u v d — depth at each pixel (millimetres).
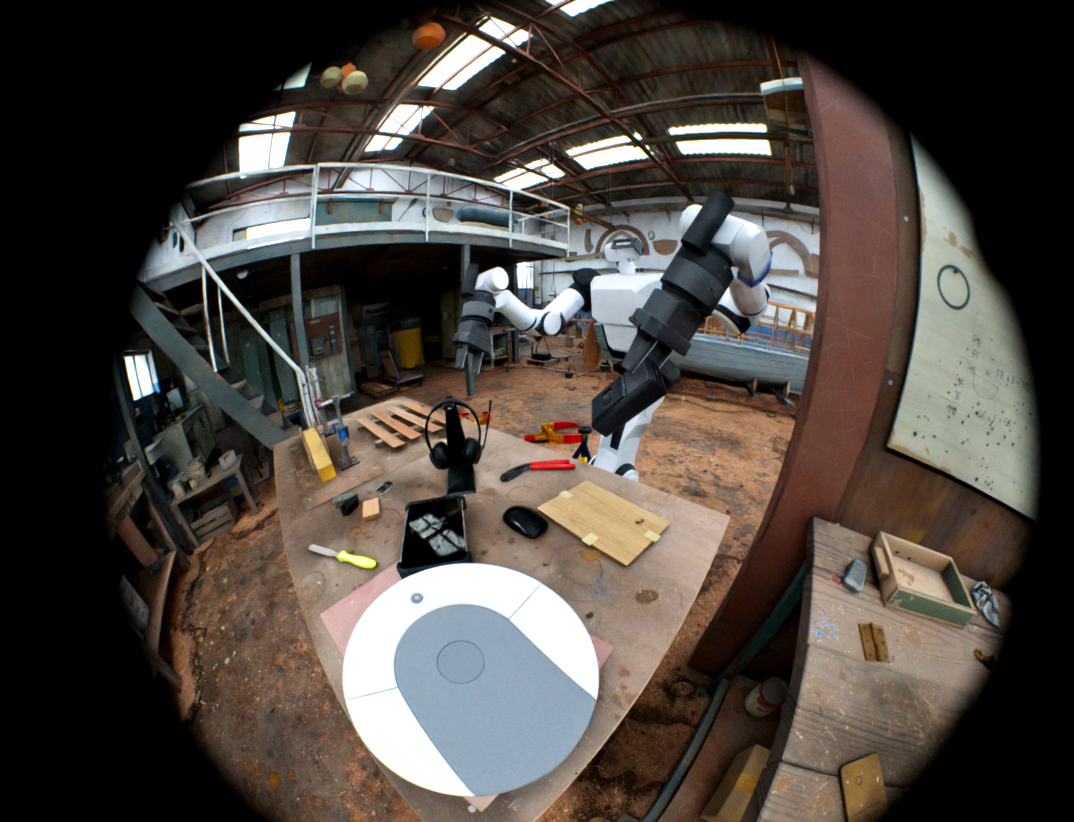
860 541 455
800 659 291
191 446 1773
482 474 821
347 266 2964
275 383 3310
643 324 361
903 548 366
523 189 8223
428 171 2270
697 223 282
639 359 403
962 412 247
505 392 4439
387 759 173
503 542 592
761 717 631
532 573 524
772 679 660
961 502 286
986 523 228
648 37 1463
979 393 203
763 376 3959
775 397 4941
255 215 2930
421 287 7594
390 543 561
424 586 387
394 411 1239
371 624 315
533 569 533
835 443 480
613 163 6108
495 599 387
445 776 175
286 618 987
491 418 3472
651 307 369
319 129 1760
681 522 651
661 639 401
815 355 470
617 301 857
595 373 5570
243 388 1689
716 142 4056
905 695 156
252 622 876
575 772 229
